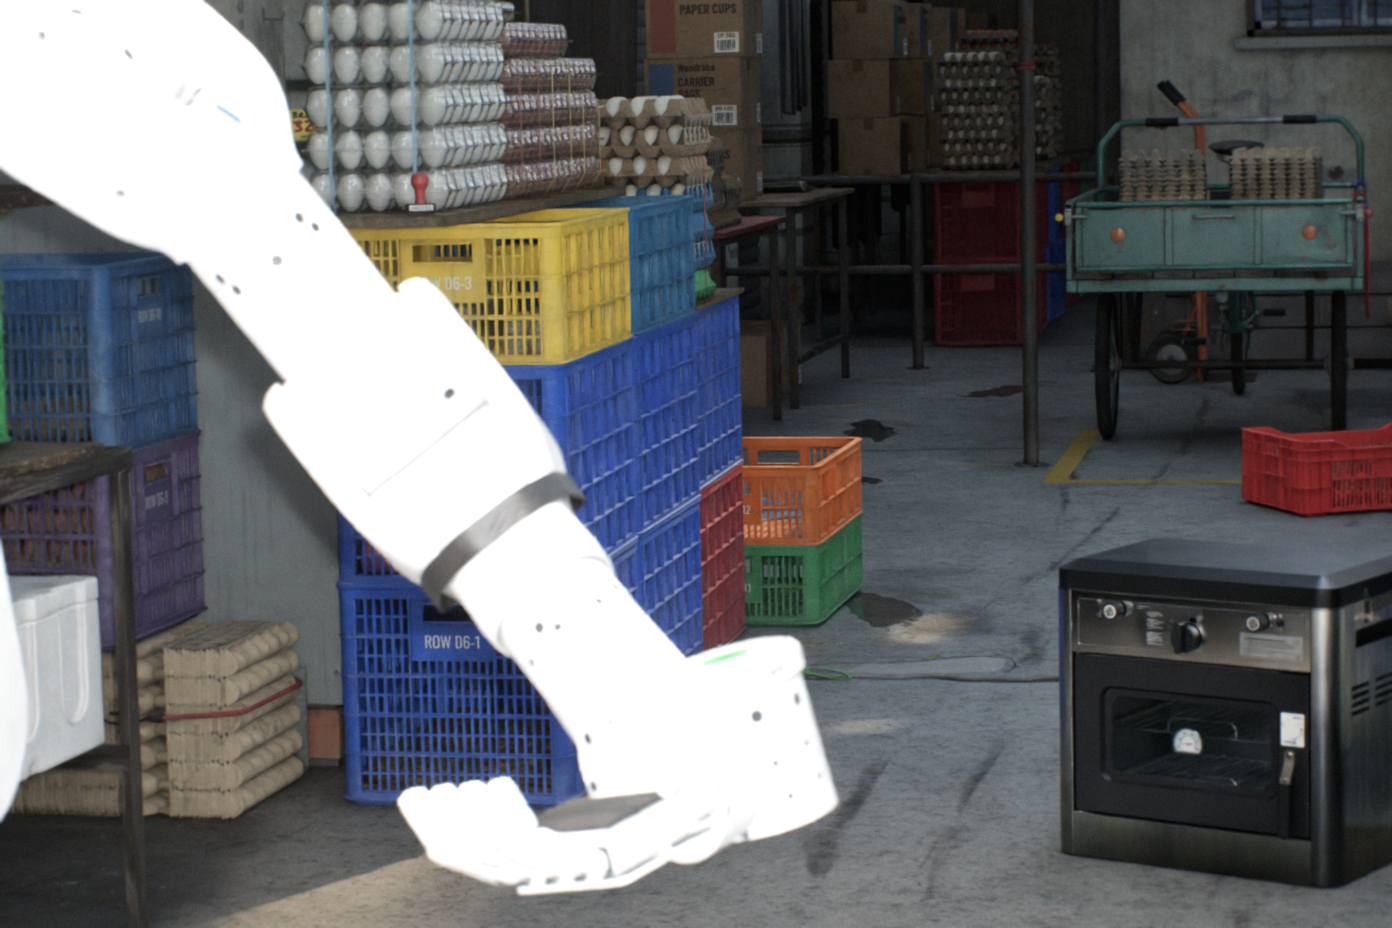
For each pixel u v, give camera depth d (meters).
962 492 9.925
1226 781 5.403
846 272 13.688
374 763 5.878
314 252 1.983
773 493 8.141
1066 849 5.315
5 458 4.298
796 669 1.822
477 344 1.964
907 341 15.535
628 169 6.889
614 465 6.100
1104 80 13.635
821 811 1.825
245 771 5.737
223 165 1.936
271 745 5.882
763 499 8.030
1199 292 13.141
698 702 1.770
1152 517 9.278
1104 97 13.643
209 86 1.999
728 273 14.194
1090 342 15.240
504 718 5.733
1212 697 5.139
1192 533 8.942
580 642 1.911
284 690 5.864
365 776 5.848
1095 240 10.577
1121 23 13.710
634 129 6.920
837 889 5.130
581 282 5.828
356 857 5.416
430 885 5.215
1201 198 11.436
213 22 2.015
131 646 4.569
